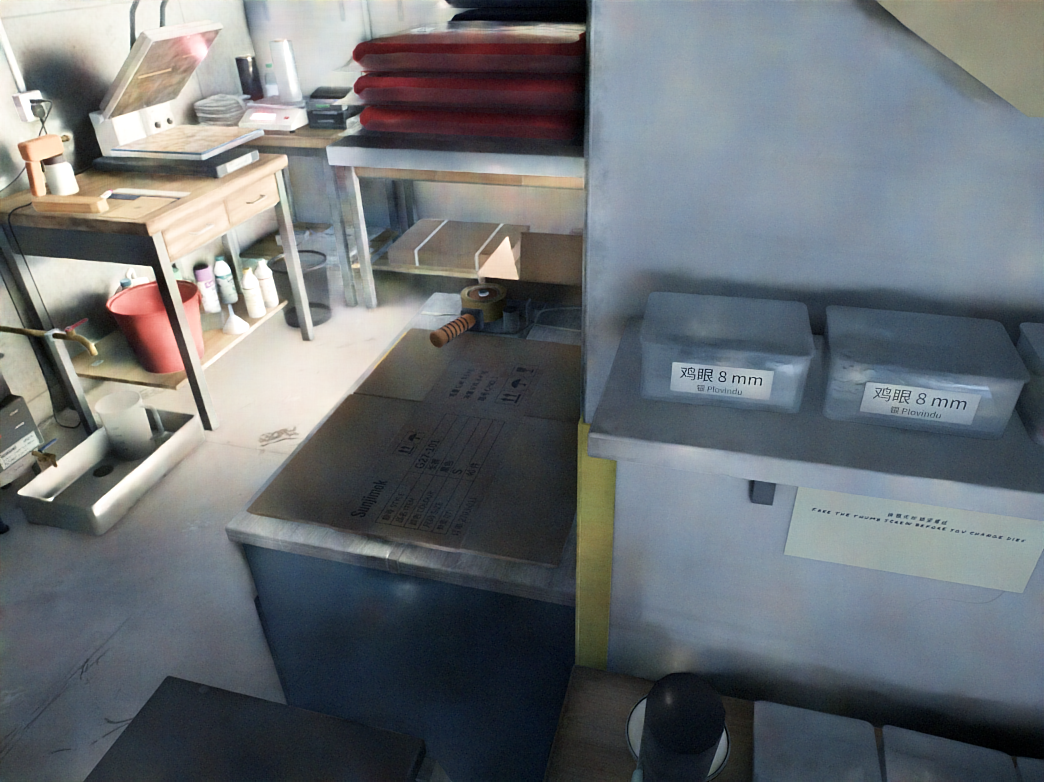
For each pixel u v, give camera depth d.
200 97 3.391
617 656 0.881
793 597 0.760
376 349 3.205
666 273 0.613
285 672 1.343
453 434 1.325
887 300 0.577
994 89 0.443
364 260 3.420
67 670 1.833
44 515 2.260
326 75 3.680
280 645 1.301
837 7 0.486
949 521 0.662
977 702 0.768
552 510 1.145
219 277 3.147
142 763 0.855
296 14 3.561
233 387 2.966
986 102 0.491
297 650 1.295
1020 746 0.784
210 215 2.555
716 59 0.521
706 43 0.517
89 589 2.061
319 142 3.148
